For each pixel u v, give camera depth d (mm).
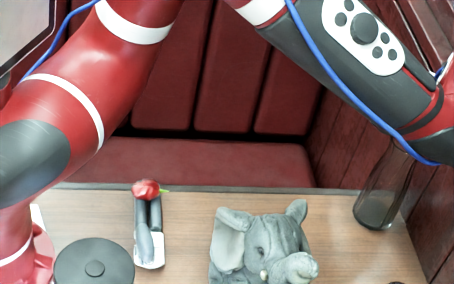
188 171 1828
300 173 1898
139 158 1828
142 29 957
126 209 1326
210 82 1804
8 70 918
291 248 1059
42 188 940
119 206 1327
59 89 932
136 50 987
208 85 1810
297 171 1901
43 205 1296
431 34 1365
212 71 1783
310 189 1448
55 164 914
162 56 1732
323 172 1871
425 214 1354
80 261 913
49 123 906
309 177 1898
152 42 986
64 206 1304
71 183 1343
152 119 1850
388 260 1358
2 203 932
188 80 1789
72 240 1256
